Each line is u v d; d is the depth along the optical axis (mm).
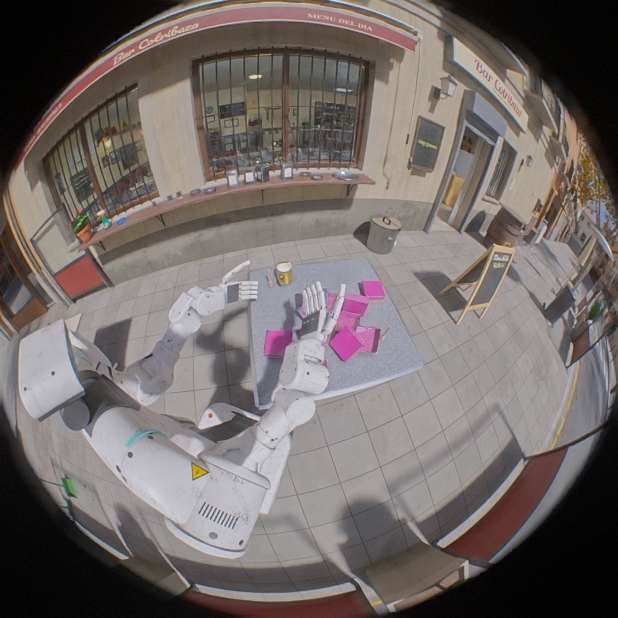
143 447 122
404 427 1169
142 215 1316
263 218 2085
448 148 1699
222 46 492
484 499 564
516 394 1159
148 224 1611
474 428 1064
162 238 1810
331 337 833
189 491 118
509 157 1794
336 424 1211
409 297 1946
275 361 758
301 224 2291
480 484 695
